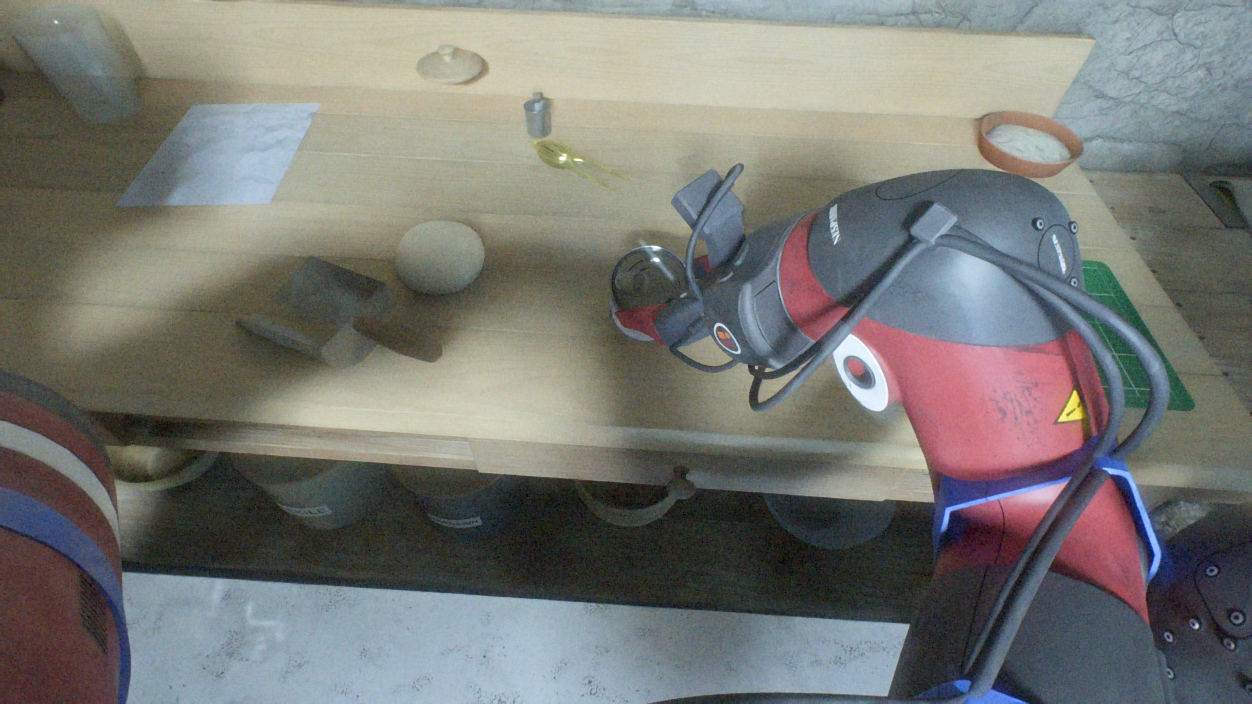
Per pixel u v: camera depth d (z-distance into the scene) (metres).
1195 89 1.029
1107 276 0.811
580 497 1.248
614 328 0.744
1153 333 0.750
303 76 1.092
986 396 0.271
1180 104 1.052
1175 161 1.131
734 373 0.703
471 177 0.936
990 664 0.196
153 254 0.817
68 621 0.126
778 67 1.019
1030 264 0.224
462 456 0.800
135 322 0.740
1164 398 0.215
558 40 1.011
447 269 0.745
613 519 1.211
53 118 1.027
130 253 0.818
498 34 1.011
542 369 0.703
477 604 0.547
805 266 0.326
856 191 0.316
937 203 0.248
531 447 0.711
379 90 1.100
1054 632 0.215
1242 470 0.633
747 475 0.725
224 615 0.539
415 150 0.981
